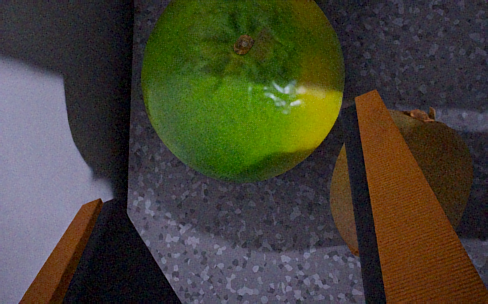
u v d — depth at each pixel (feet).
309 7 0.889
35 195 0.898
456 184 0.838
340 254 0.977
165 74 0.857
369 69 1.001
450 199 0.835
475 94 0.956
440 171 0.831
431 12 0.987
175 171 1.060
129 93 1.163
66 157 0.971
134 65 1.102
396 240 0.182
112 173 1.098
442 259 0.168
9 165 0.848
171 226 1.050
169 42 0.863
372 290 0.177
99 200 0.292
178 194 1.054
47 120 0.929
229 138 0.838
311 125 0.859
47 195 0.924
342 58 0.906
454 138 0.857
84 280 0.247
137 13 1.113
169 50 0.859
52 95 0.942
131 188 1.076
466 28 0.971
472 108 0.955
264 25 0.839
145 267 0.291
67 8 0.984
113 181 1.101
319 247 0.986
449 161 0.837
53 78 0.945
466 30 0.971
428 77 0.977
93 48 1.052
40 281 0.251
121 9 1.143
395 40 0.996
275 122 0.834
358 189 0.218
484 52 0.961
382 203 0.199
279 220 1.007
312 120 0.856
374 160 0.221
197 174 1.050
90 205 0.291
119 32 1.134
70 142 0.982
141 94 1.092
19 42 0.874
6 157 0.843
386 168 0.214
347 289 0.968
